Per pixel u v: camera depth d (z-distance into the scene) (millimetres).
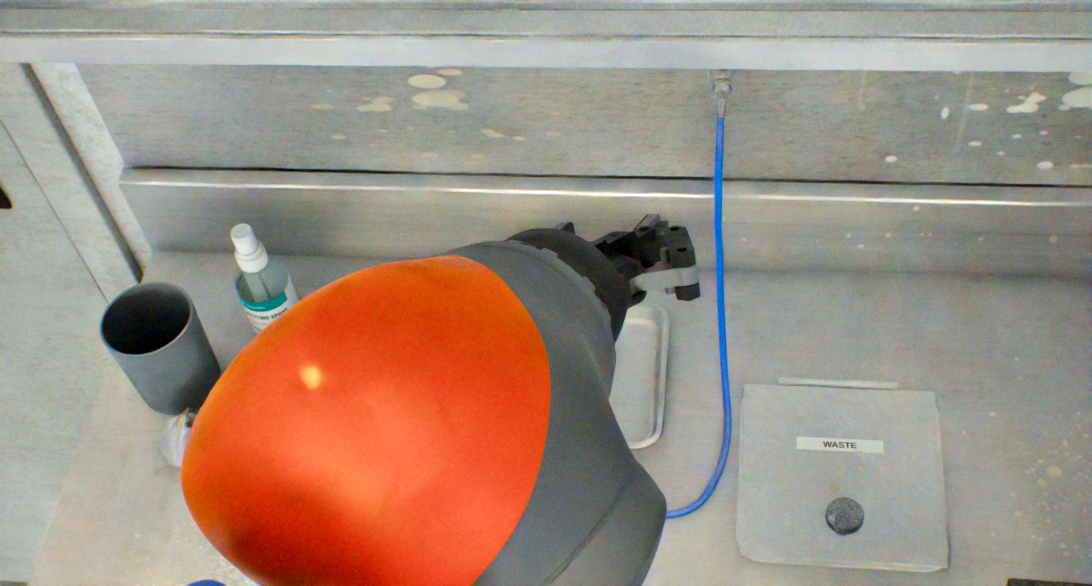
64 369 1539
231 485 411
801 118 1074
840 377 1123
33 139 1189
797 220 1142
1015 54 733
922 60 744
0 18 824
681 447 1095
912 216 1121
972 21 741
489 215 1184
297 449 401
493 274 489
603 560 441
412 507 408
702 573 1024
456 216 1190
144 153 1202
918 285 1174
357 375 403
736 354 1147
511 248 544
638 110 1087
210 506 420
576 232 1189
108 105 1155
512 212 1177
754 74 1041
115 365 1203
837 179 1126
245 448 407
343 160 1179
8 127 1185
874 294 1173
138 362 1087
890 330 1148
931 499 1039
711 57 760
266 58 802
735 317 1172
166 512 1103
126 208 1278
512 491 421
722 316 1061
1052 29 731
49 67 1132
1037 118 1045
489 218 1187
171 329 1176
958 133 1067
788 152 1107
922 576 1006
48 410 1623
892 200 1109
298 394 402
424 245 1229
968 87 1027
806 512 1042
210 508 421
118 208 1279
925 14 748
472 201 1171
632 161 1137
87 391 1575
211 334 1215
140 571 1071
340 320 415
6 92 1143
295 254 1263
